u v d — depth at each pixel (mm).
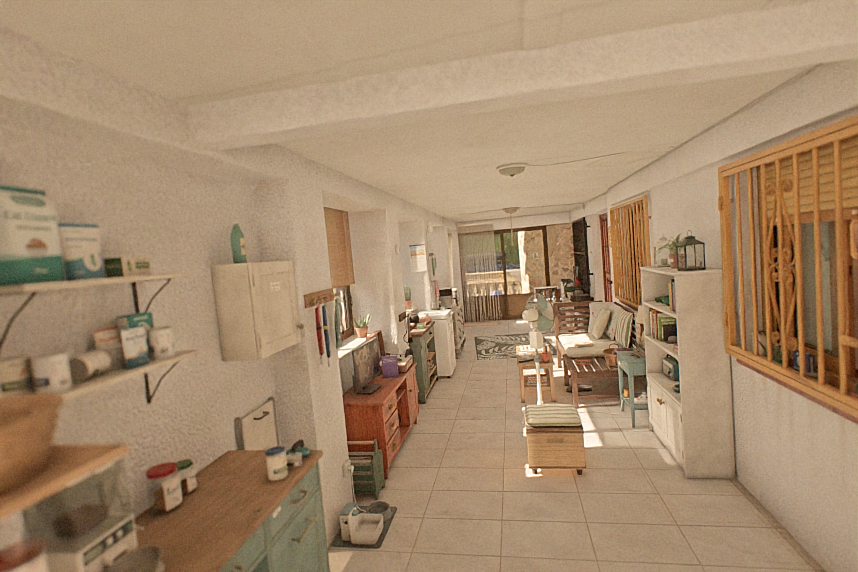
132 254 1725
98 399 1542
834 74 1785
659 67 1430
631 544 2455
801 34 1352
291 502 1809
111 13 1098
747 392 2785
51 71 1224
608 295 7502
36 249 1250
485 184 4598
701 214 3257
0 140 1300
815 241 1972
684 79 1516
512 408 4666
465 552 2507
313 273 2736
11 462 786
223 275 2156
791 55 1382
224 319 2174
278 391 2635
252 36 1266
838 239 1834
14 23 1104
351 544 2659
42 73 1200
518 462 3494
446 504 3000
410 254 6476
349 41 1343
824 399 1983
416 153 2909
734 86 2093
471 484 3227
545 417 3290
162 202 1893
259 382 2497
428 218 6776
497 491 3109
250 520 1553
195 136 1750
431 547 2575
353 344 4075
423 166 3365
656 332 3594
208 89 1606
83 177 1546
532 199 6564
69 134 1437
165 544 1457
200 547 1425
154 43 1257
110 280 1389
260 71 1496
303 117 1663
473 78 1539
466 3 1192
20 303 1321
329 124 1671
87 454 940
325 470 2704
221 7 1114
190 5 1094
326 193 3147
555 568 2325
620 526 2616
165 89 1573
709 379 2987
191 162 1940
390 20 1244
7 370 1194
